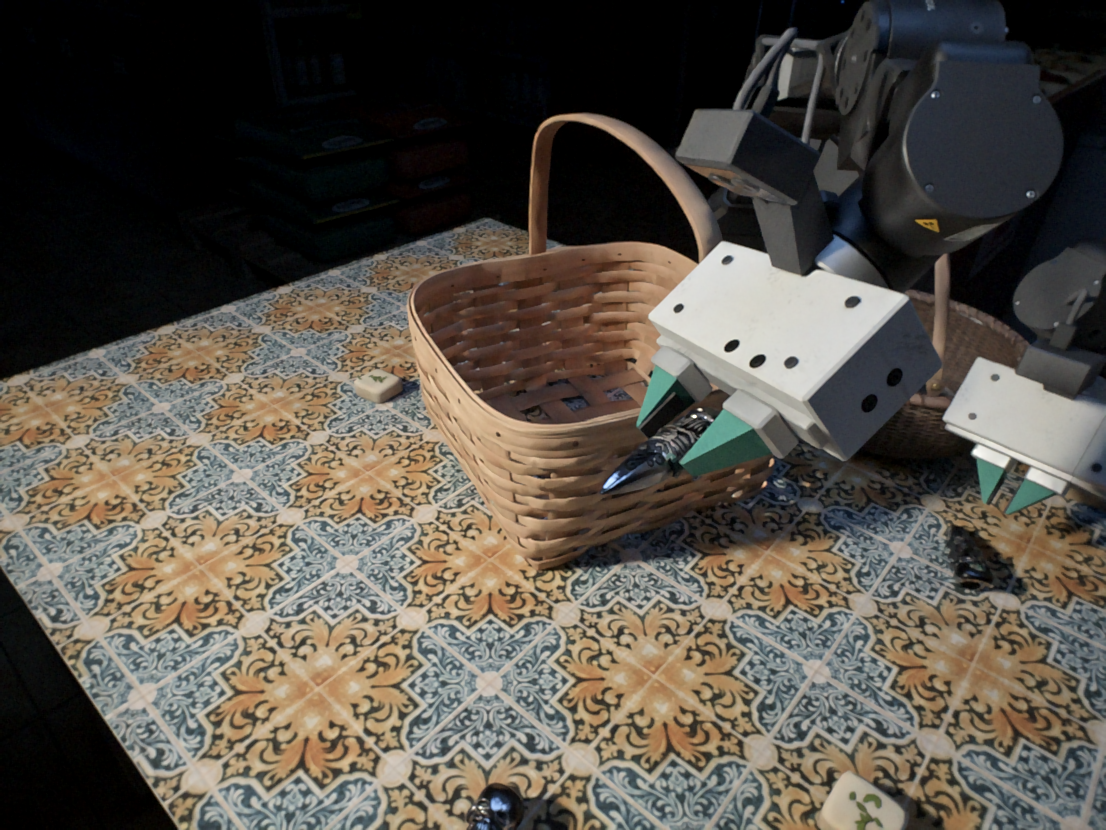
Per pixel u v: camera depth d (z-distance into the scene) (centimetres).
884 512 67.4
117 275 286.4
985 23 32.6
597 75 412.5
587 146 438.1
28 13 339.2
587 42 408.0
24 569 59.1
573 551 62.3
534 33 453.2
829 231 32.8
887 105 32.2
